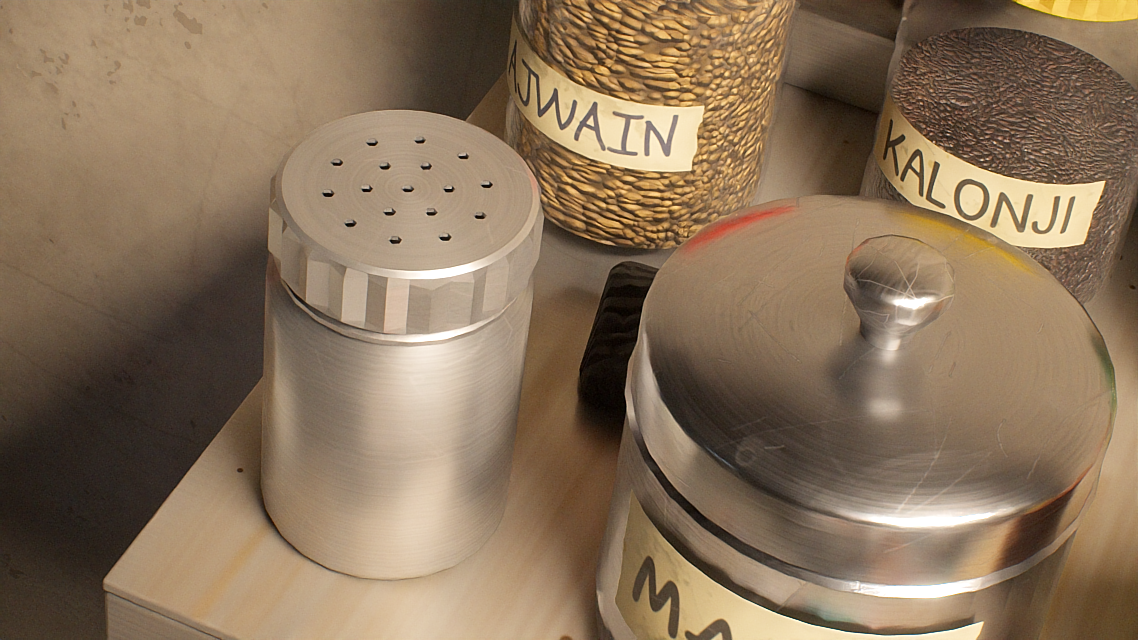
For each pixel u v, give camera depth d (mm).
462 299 561
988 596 543
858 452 529
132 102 939
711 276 568
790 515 523
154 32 912
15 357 1061
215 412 1029
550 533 641
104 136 956
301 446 596
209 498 635
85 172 973
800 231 584
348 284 555
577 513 647
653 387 545
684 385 541
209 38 903
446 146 589
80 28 926
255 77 906
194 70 916
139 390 1040
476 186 579
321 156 581
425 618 613
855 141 786
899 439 533
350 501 600
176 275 988
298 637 604
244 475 643
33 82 954
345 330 567
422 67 871
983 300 571
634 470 567
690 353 547
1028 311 571
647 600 572
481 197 576
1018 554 537
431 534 610
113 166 964
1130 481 681
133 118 944
